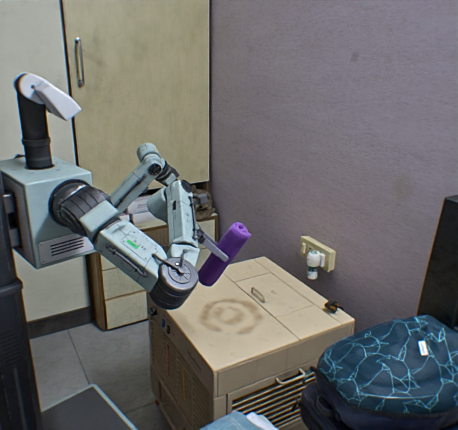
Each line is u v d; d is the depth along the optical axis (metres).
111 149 2.225
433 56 1.259
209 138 2.492
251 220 2.252
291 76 1.807
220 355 1.340
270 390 1.427
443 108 1.257
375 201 1.527
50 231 1.065
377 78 1.438
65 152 2.124
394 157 1.429
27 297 2.248
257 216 2.197
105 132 2.186
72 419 1.515
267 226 2.133
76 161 2.182
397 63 1.365
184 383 1.547
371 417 0.993
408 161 1.386
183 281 0.963
